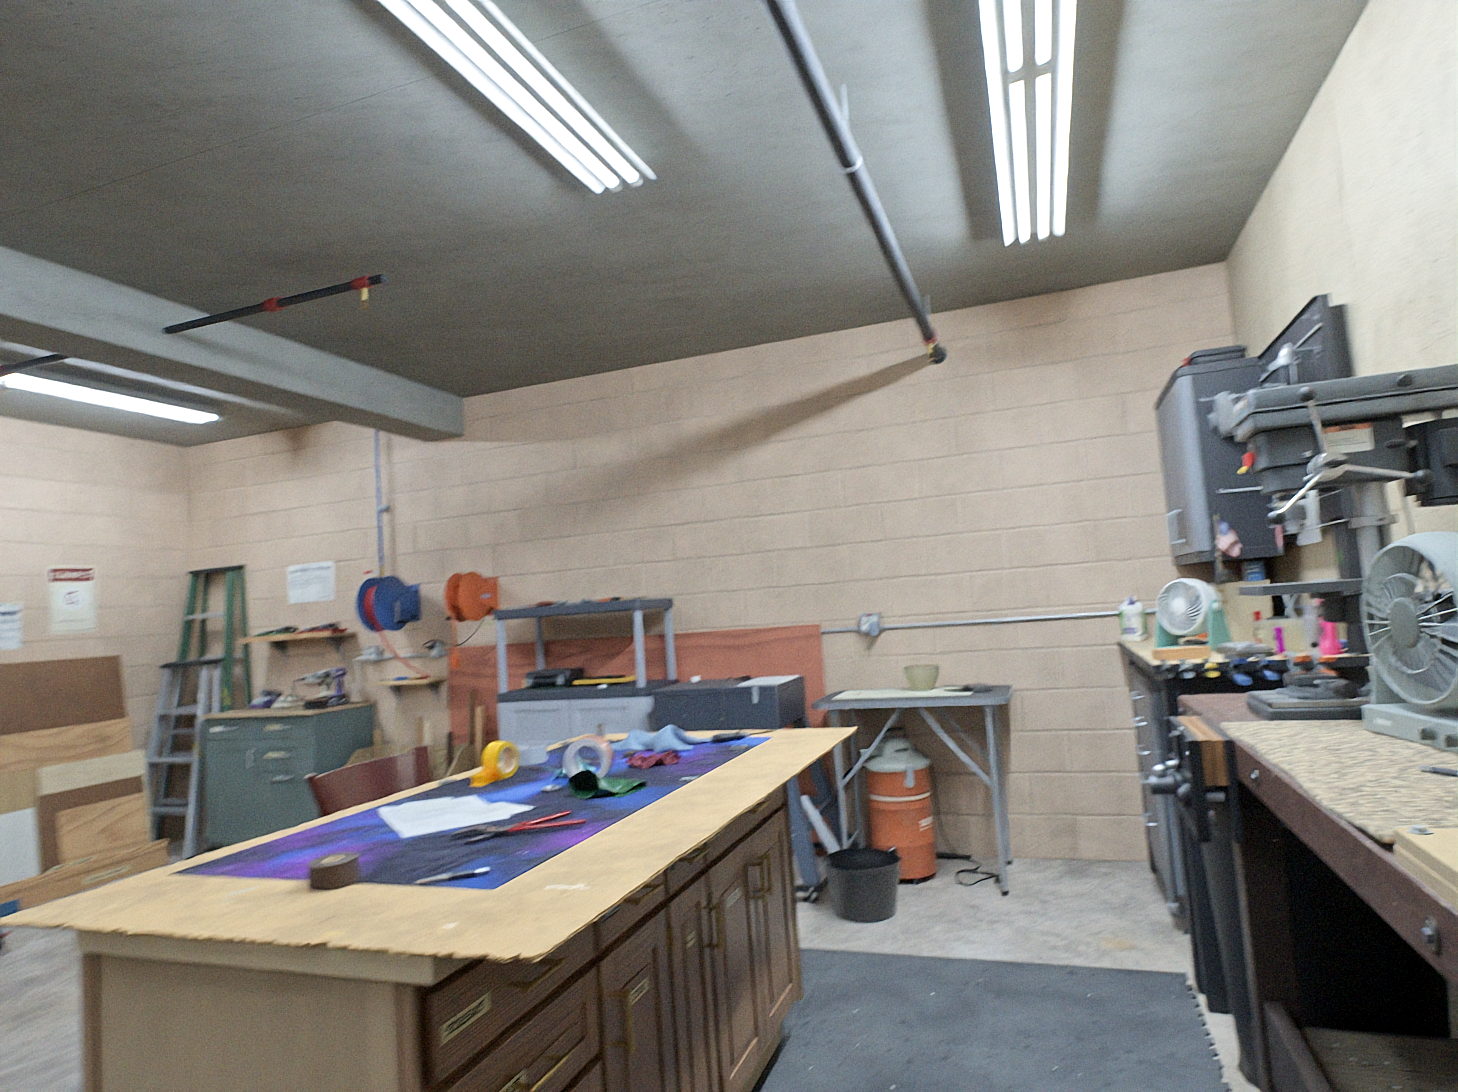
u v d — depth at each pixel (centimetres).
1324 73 260.5
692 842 148.1
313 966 113.0
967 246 371.0
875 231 290.0
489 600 529.5
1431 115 202.2
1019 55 229.8
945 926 346.7
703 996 195.4
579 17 213.7
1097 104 268.6
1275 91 268.4
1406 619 153.5
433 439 557.0
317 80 230.7
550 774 224.5
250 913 126.3
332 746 530.9
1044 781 426.5
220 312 385.6
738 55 232.6
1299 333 286.3
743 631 480.8
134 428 573.8
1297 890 209.5
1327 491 199.9
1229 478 338.1
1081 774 421.1
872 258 376.7
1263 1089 201.0
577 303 405.2
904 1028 264.8
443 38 209.5
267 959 115.7
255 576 608.3
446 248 337.3
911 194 319.6
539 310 410.8
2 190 273.5
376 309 395.1
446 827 171.9
